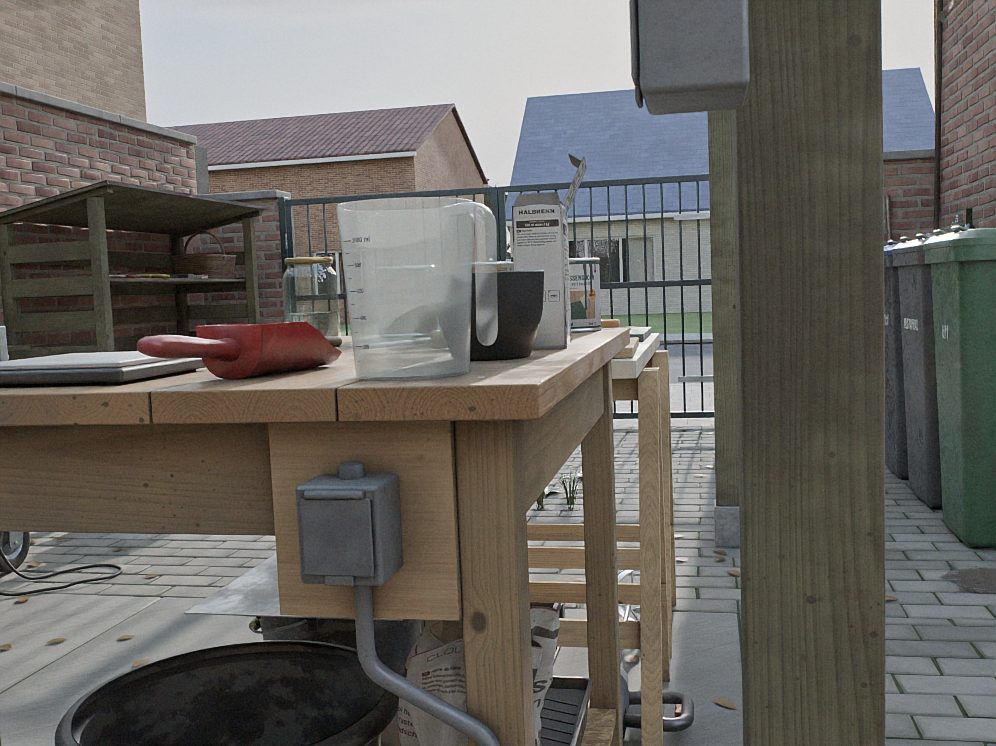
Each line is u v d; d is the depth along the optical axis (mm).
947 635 2467
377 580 765
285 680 1315
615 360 1811
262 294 6754
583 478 1624
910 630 2512
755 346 708
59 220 5195
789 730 729
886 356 4440
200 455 866
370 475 804
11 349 4573
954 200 5419
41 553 3659
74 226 5447
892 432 4406
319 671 1302
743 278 706
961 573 2957
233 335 896
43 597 3092
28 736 2087
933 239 3381
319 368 998
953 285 3178
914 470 3945
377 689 1204
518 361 986
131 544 3740
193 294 6706
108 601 3027
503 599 812
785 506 715
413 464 808
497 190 6359
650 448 1948
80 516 897
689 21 496
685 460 5052
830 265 693
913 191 5853
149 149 6207
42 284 4806
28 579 3250
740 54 492
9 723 2156
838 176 686
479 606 817
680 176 6112
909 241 3856
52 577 3320
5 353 2941
